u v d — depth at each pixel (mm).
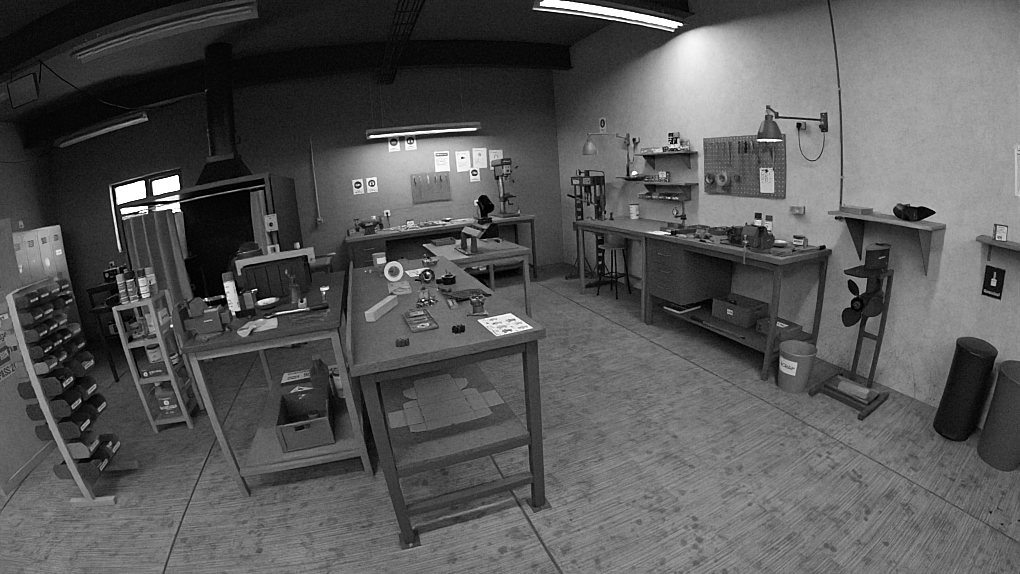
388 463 1504
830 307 2728
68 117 3288
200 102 4490
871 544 1199
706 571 1339
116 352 4084
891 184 2073
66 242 4067
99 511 1531
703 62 3422
